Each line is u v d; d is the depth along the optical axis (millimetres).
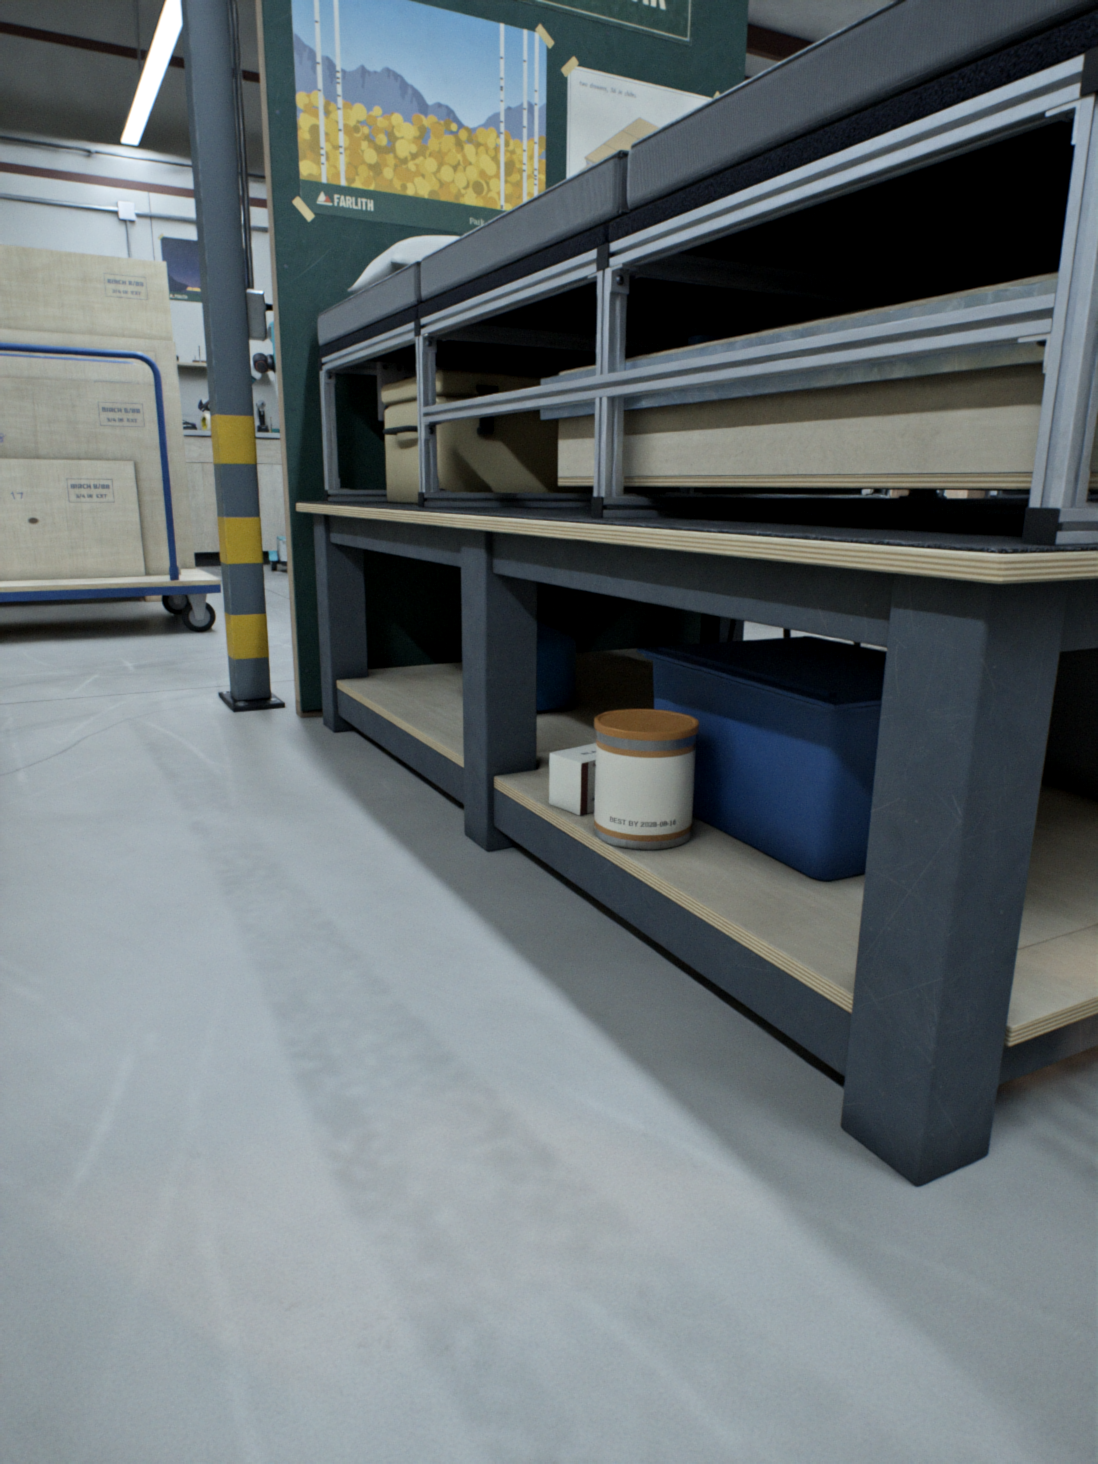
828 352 844
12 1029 1021
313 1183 800
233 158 2224
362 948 1207
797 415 936
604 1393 617
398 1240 740
